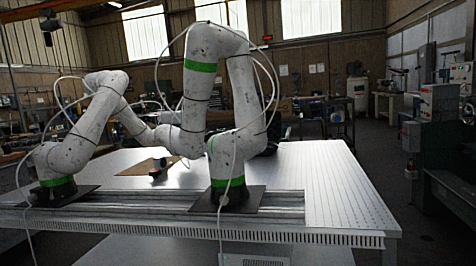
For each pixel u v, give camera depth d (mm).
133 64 10860
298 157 1654
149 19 10323
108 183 1519
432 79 4921
